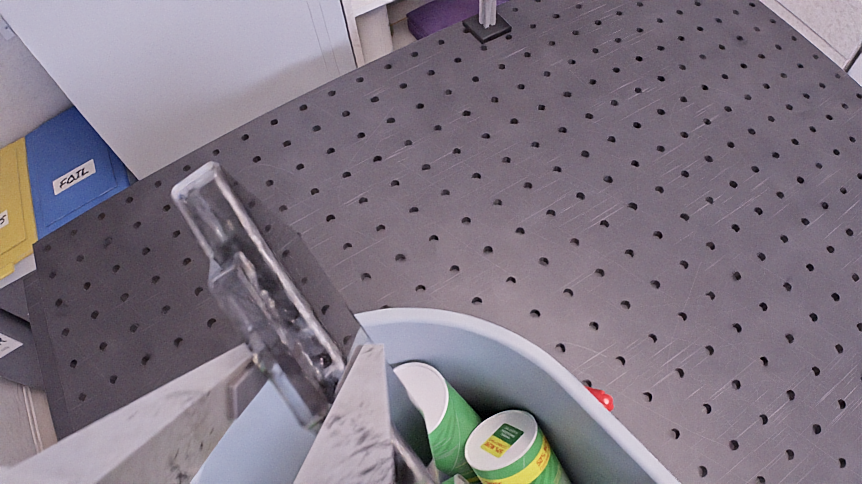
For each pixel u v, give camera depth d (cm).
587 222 69.9
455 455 45.9
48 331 67.4
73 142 104.7
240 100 92.0
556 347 64.0
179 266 70.5
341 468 7.0
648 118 77.2
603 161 74.1
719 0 89.1
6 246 93.9
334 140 78.4
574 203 71.3
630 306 64.4
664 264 66.6
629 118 77.4
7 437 114.4
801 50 83.0
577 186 72.5
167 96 83.0
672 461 56.0
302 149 78.0
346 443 7.8
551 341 63.1
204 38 78.5
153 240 72.6
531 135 76.8
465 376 46.6
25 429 123.3
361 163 76.2
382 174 75.1
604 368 61.2
